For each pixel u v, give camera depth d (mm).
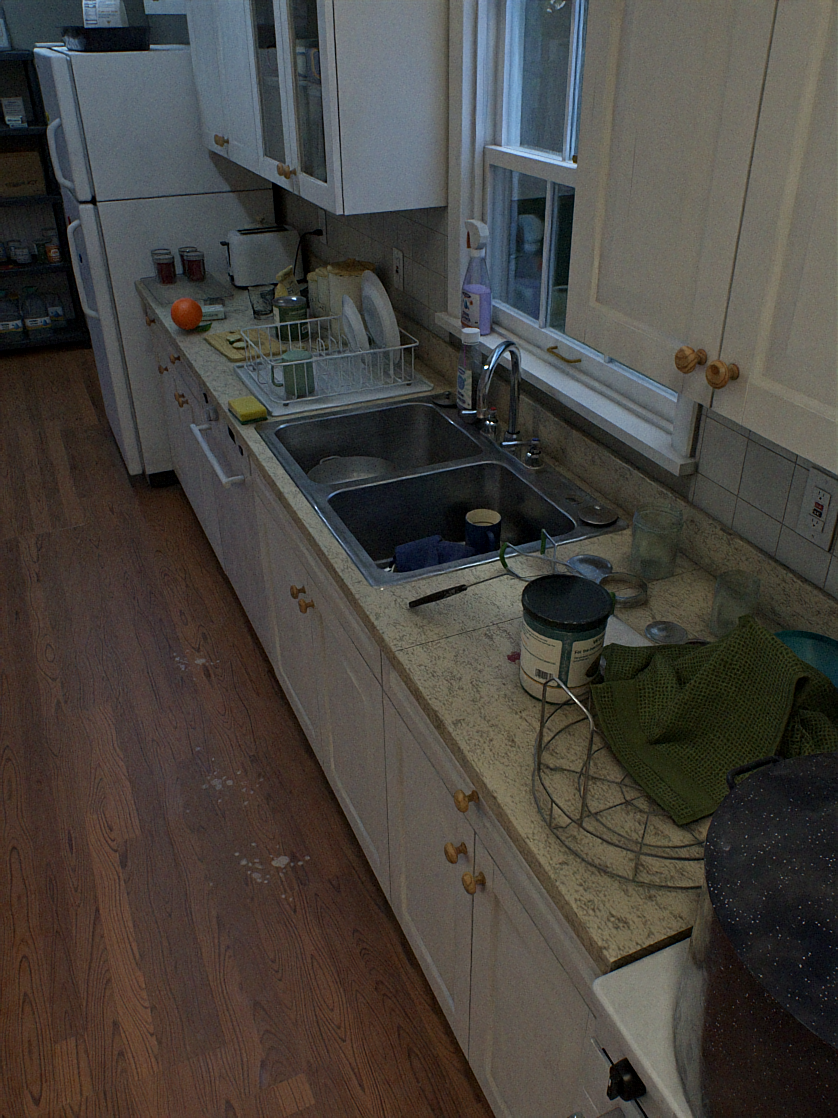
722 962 758
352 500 1994
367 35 2069
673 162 1104
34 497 3969
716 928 767
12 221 5550
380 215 2764
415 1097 1771
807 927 723
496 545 2070
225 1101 1767
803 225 951
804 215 947
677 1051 891
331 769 2289
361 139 2171
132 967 2016
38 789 2479
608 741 1255
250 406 2312
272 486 2047
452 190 2280
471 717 1341
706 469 1637
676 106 1079
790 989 689
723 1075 787
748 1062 747
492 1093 1619
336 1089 1785
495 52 2130
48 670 2927
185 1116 1744
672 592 1624
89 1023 1905
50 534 3687
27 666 2945
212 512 3190
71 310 5924
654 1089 896
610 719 1281
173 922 2115
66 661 2966
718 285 1078
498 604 1595
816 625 1455
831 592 1428
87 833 2345
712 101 1031
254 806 2421
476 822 1385
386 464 2307
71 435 4547
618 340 1284
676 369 1182
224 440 2649
